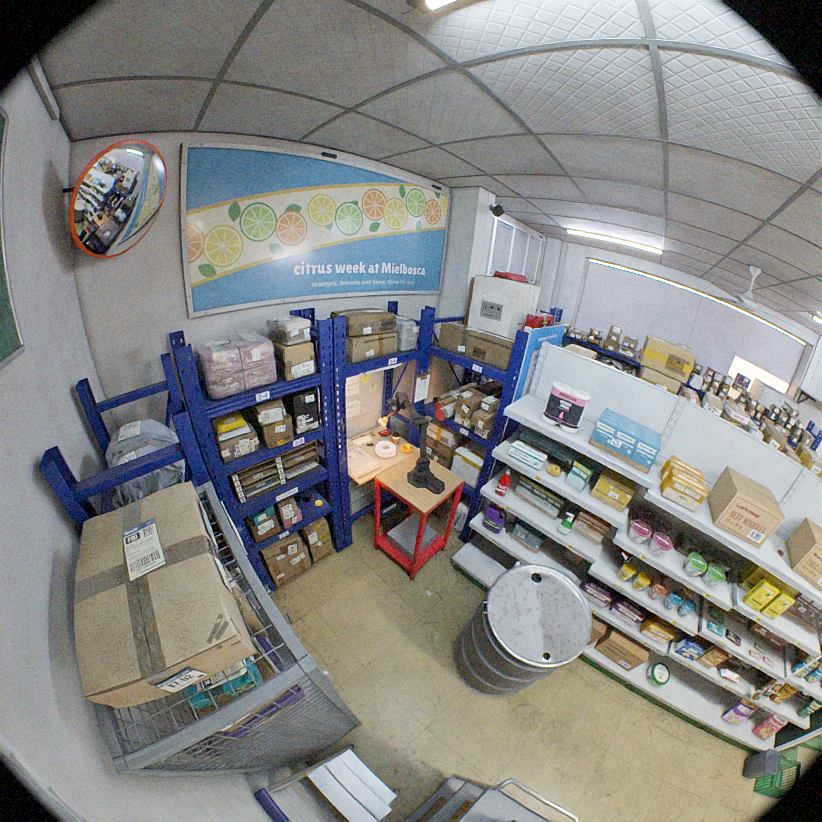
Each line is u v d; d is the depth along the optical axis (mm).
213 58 359
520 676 1179
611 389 1515
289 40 372
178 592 332
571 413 1465
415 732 1271
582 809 679
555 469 1654
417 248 2221
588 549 1574
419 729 1290
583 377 1623
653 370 1355
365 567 2377
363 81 647
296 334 1423
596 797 726
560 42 312
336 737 1035
